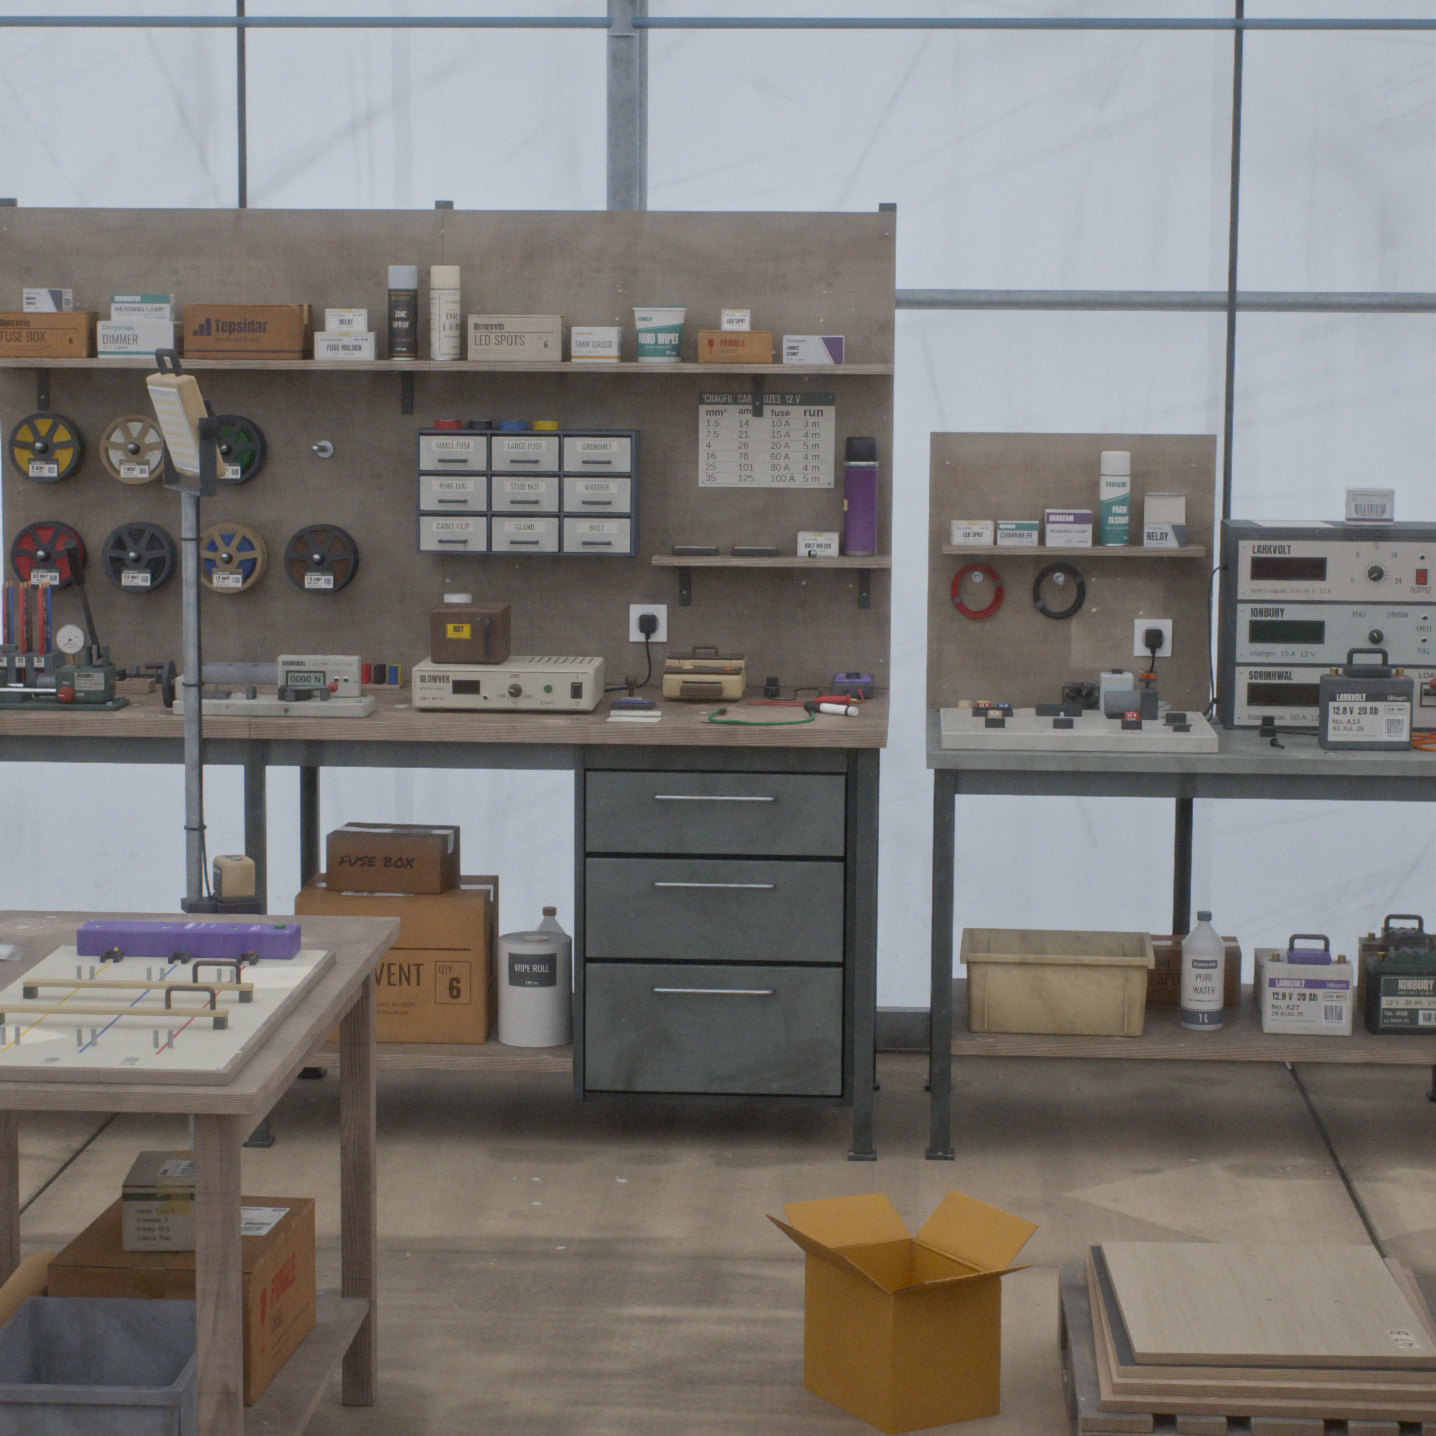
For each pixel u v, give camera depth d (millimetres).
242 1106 4193
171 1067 4242
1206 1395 4971
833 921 6918
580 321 7458
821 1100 6988
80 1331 4777
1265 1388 4964
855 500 7374
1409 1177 6849
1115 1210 6586
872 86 7731
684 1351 5688
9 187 7885
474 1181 6768
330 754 6926
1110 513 7353
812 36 7725
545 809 7987
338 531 7463
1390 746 6909
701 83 7753
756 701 7259
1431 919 7892
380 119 7809
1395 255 7707
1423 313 7720
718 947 6939
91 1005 4607
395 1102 7424
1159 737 6852
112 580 7502
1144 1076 7722
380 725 6876
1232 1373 4991
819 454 7459
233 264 7489
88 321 7378
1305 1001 6993
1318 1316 5185
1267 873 7903
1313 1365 5000
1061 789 6862
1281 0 7654
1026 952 7242
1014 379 7795
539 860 8001
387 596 7560
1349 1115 7366
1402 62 7654
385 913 7068
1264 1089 7603
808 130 7751
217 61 7816
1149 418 7790
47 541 7510
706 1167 6889
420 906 7063
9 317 7343
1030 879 7936
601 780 6911
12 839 8076
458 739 6870
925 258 7772
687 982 6952
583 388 7476
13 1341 4649
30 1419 4412
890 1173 6852
